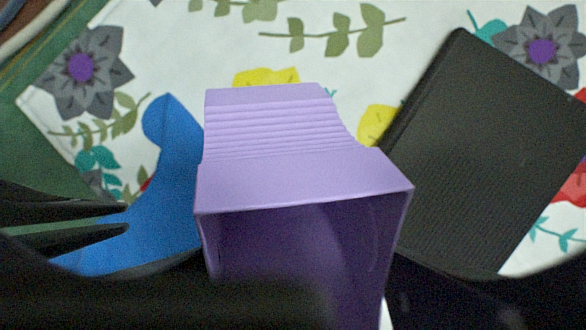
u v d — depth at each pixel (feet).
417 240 1.024
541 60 1.004
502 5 0.998
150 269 0.300
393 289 0.409
